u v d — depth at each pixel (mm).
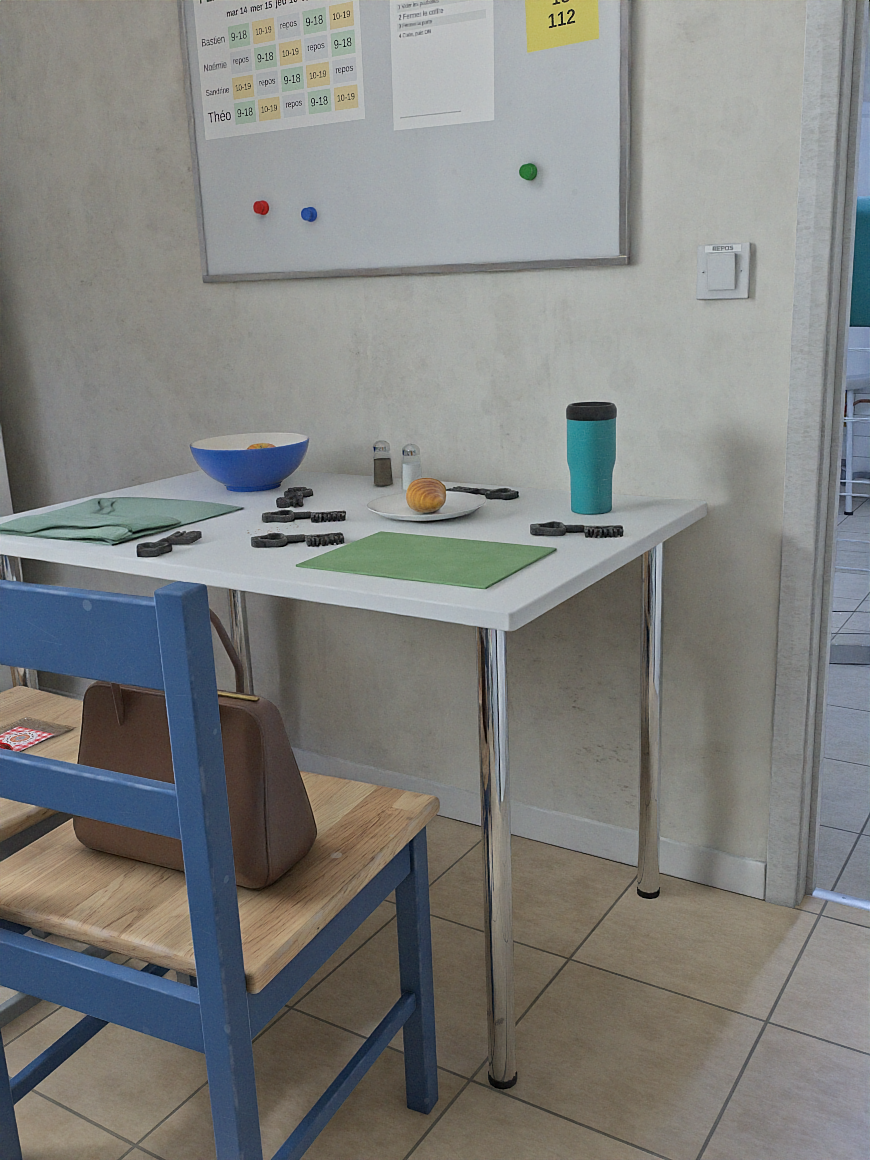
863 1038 1627
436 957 1862
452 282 2031
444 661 2256
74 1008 1167
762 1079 1553
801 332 1710
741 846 1999
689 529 1902
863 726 2713
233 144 2204
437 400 2111
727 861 2008
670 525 1710
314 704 2482
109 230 2460
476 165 1935
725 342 1790
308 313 2223
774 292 1730
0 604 1060
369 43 1988
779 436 1781
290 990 1170
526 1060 1610
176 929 1159
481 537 1662
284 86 2106
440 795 2334
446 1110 1520
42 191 2542
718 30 1680
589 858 2156
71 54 2392
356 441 2238
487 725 1410
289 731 2545
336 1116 1517
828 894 1995
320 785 1476
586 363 1929
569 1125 1484
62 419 2700
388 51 1971
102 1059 1648
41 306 2640
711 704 1961
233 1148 1100
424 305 2074
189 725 978
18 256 2640
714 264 1753
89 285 2536
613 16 1746
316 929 1173
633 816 2105
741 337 1775
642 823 1976
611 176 1811
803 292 1694
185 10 2187
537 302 1950
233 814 1203
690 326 1815
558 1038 1653
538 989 1768
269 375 2317
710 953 1843
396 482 2137
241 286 2298
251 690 2456
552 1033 1665
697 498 1881
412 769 2374
